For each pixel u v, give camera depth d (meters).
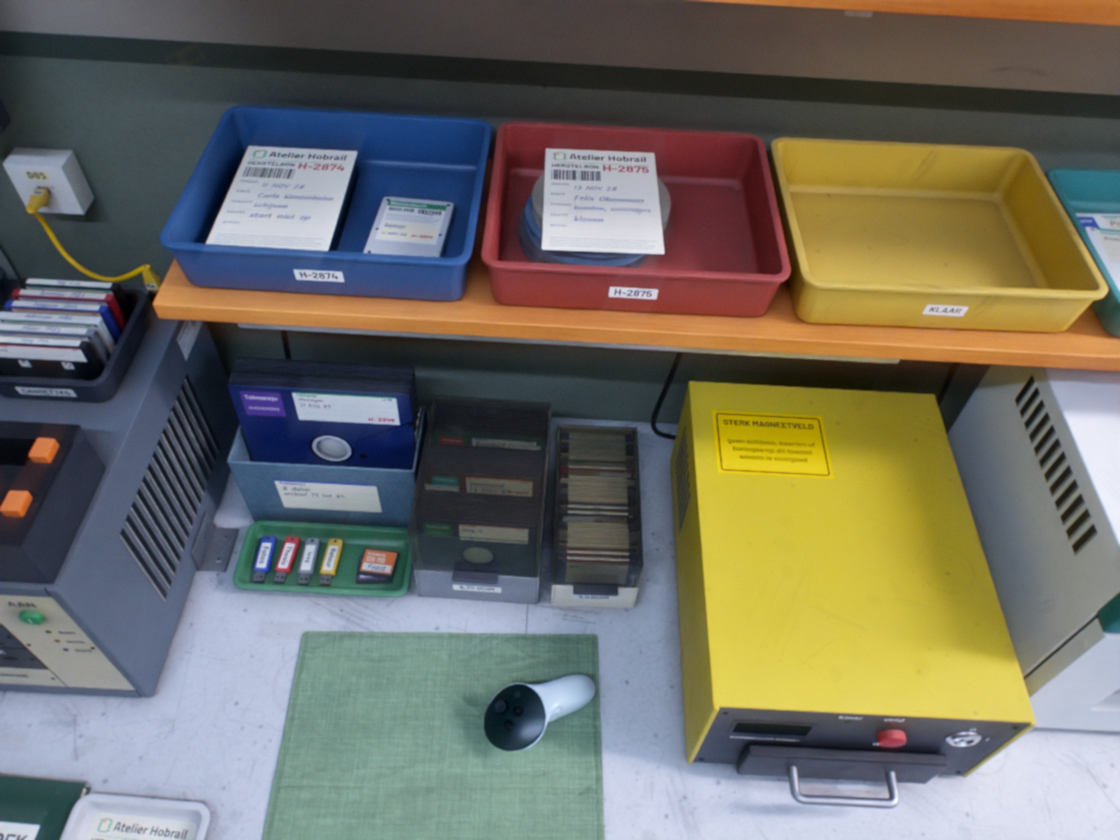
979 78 0.809
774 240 0.745
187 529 1.001
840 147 0.838
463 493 0.965
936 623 0.852
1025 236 0.827
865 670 0.818
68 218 0.978
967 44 0.784
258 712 0.938
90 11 0.790
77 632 0.810
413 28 0.791
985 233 0.837
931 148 0.838
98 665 0.870
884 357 0.754
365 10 0.780
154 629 0.930
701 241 0.812
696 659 0.889
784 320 0.755
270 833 0.861
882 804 0.850
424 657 0.984
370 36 0.798
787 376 1.140
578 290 0.729
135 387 0.886
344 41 0.803
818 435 0.996
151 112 0.868
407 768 0.906
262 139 0.854
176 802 0.858
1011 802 0.911
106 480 0.813
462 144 0.850
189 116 0.870
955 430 1.071
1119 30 0.769
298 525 1.062
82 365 0.848
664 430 1.209
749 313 0.746
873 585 0.875
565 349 1.115
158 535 0.927
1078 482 0.816
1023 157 0.839
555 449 1.180
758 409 1.017
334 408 0.981
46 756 0.900
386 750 0.917
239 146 0.846
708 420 1.004
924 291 0.707
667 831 0.879
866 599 0.865
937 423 1.015
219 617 1.005
